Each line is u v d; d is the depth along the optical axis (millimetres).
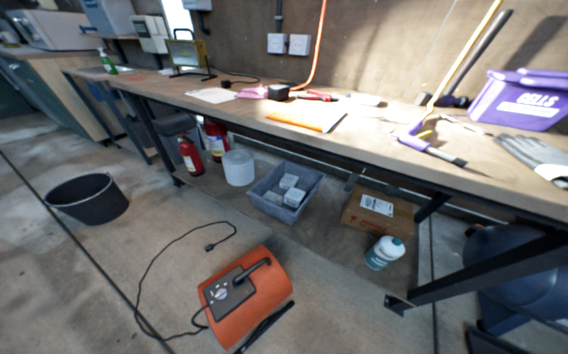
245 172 1141
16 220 1118
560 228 324
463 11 547
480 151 402
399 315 793
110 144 1881
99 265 929
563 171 312
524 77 441
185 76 960
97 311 772
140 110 971
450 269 961
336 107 619
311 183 1200
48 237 1035
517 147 386
